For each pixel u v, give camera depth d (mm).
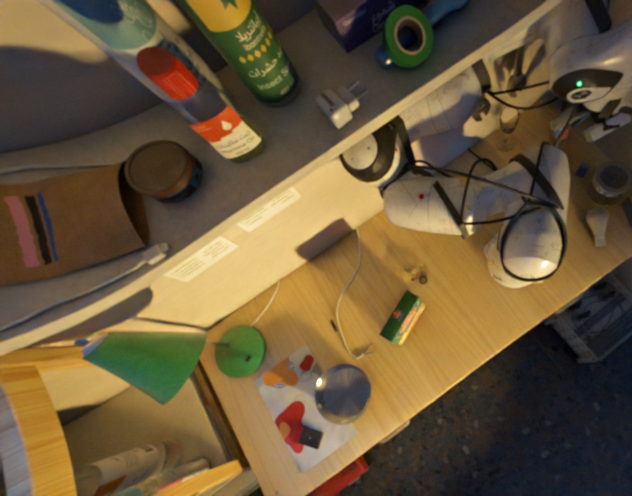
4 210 457
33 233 450
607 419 1612
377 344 956
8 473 652
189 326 957
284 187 445
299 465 901
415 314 906
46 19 420
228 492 1270
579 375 1673
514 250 594
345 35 453
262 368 978
